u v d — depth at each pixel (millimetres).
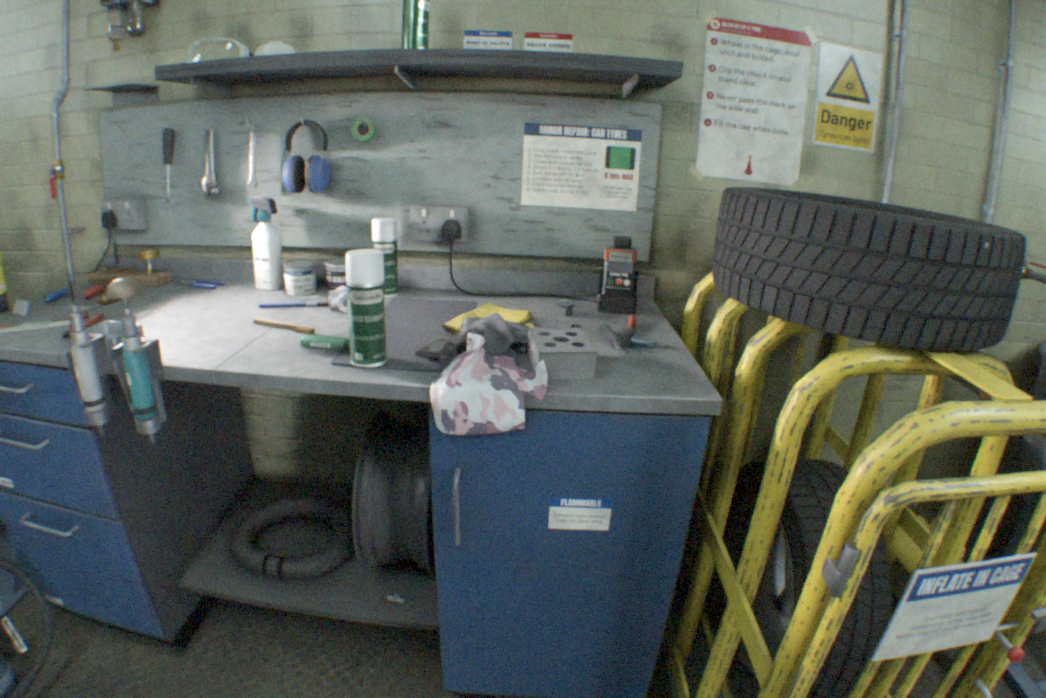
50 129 1361
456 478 901
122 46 1292
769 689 735
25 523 983
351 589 1269
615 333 1182
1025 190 1364
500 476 933
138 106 1331
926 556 602
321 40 1303
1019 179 1355
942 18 1230
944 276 711
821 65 1293
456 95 1330
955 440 1626
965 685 771
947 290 720
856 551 591
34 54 1286
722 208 1030
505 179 1393
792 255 834
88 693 998
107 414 876
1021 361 1535
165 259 1464
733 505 1404
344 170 1390
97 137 1373
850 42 1271
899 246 724
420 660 1308
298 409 1623
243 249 1475
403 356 983
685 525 960
